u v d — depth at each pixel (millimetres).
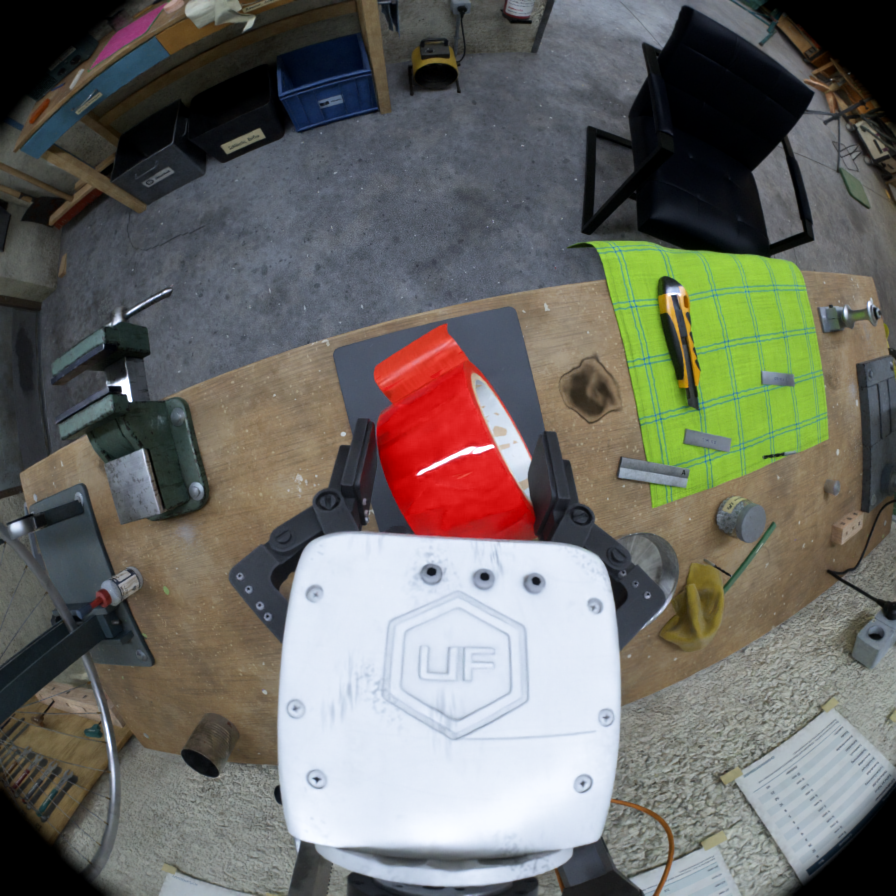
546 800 72
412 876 51
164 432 432
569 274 1326
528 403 476
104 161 934
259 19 644
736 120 686
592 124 1235
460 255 1306
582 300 467
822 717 302
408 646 101
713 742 398
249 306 1297
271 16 651
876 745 171
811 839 122
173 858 270
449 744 82
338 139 1218
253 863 310
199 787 468
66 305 1229
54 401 1287
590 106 1220
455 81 1190
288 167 1225
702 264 461
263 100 1118
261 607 123
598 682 96
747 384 486
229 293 1286
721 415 491
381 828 66
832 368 491
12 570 811
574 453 491
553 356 475
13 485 1017
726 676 518
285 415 472
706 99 669
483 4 815
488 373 470
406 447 182
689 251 476
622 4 1067
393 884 62
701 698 499
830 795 165
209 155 1187
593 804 72
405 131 1225
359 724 85
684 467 498
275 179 1230
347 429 477
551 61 1175
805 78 1071
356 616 105
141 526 482
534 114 1226
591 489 497
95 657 498
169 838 314
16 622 744
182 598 498
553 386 479
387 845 63
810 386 491
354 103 1112
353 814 68
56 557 470
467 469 170
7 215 668
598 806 72
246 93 1029
